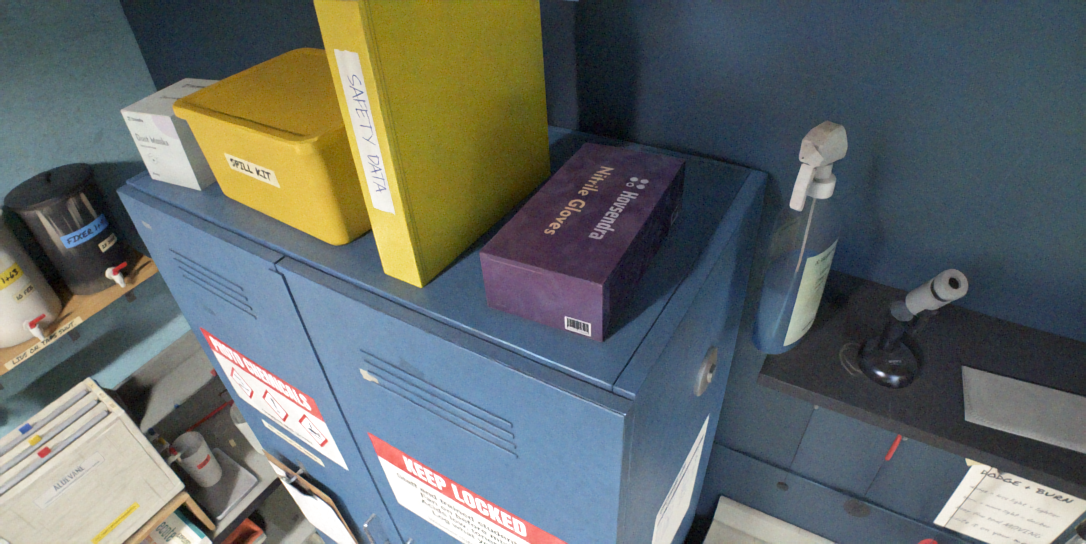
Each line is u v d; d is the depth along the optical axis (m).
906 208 0.688
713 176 0.757
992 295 0.681
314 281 0.659
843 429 0.944
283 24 1.137
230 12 1.210
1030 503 0.811
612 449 0.519
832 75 0.652
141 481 1.231
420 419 0.711
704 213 0.692
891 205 0.697
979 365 0.635
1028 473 0.532
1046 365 0.624
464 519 0.837
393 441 0.809
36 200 1.266
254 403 1.139
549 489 0.632
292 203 0.694
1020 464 0.532
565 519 0.655
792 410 0.985
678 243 0.650
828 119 0.684
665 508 0.853
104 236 1.410
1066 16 0.498
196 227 0.780
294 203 0.690
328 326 0.706
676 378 0.617
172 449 1.318
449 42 0.545
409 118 0.532
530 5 0.635
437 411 0.671
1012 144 0.580
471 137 0.619
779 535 1.172
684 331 0.581
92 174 1.367
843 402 0.618
